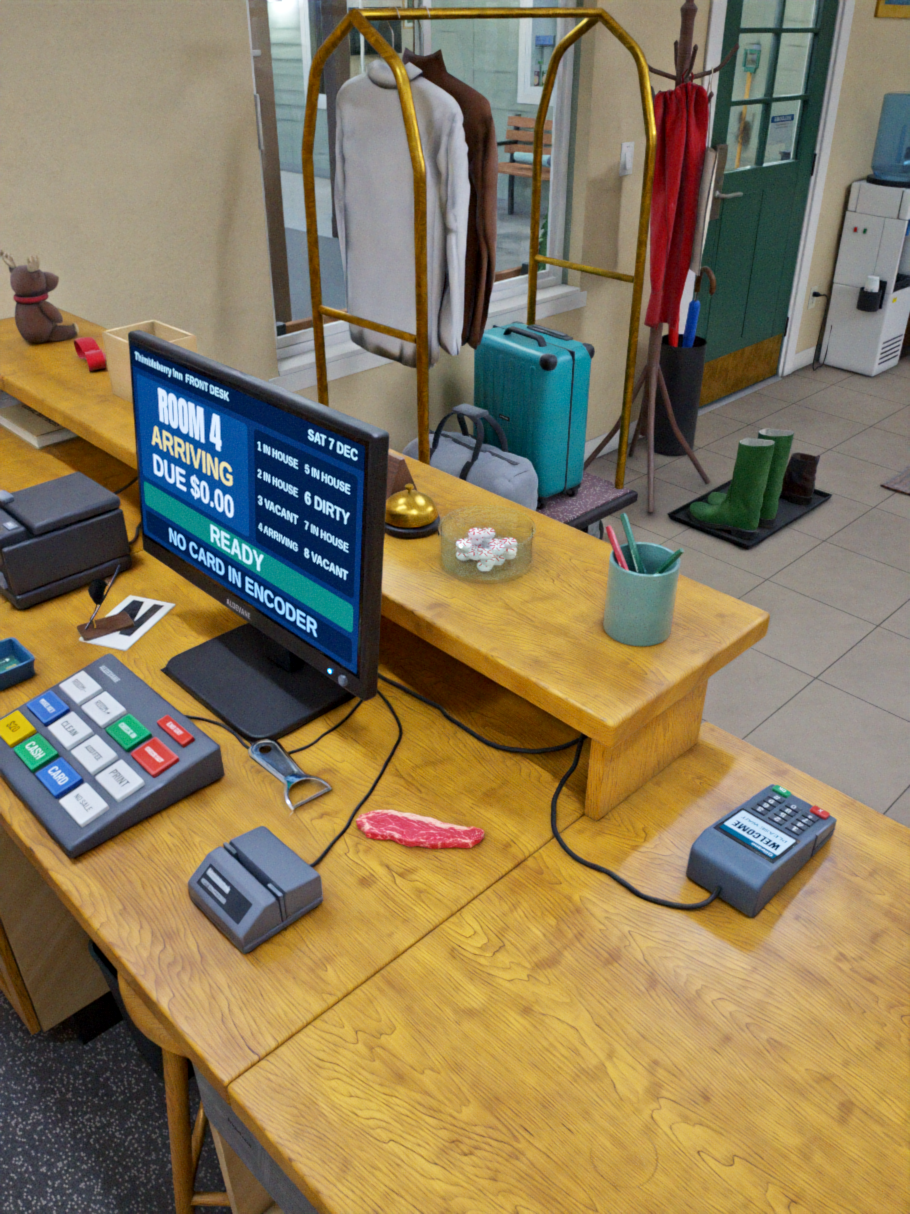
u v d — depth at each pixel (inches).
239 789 45.95
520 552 52.60
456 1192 30.32
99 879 41.21
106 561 61.65
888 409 188.21
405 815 44.02
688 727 47.23
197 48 93.83
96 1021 74.02
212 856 39.63
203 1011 35.85
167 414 49.68
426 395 102.18
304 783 46.31
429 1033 35.13
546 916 39.64
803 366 209.22
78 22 85.45
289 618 46.74
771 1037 34.90
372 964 37.67
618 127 140.12
